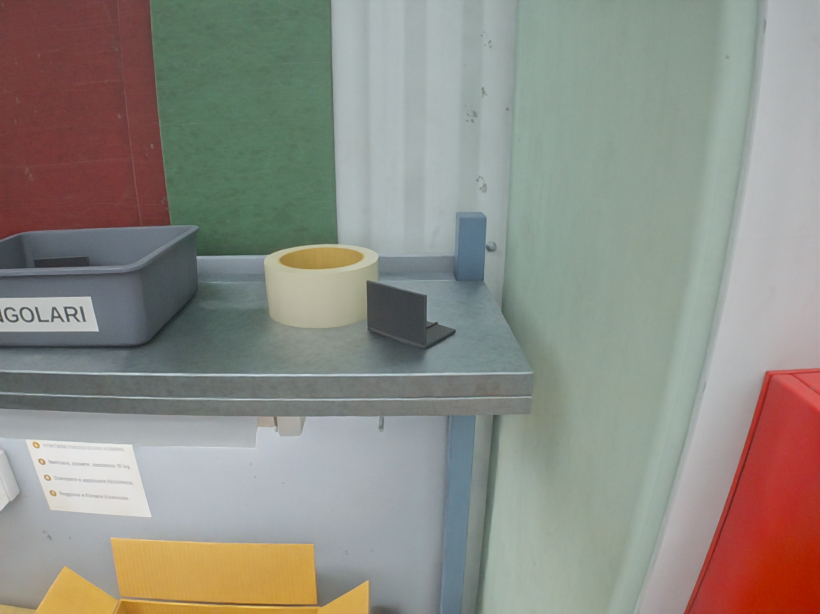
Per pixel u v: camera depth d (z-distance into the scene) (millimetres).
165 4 509
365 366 371
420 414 372
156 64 530
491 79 560
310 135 562
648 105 257
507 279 608
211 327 439
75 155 655
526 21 490
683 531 265
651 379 262
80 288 372
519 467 548
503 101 568
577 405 373
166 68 532
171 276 444
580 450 365
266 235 600
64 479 689
